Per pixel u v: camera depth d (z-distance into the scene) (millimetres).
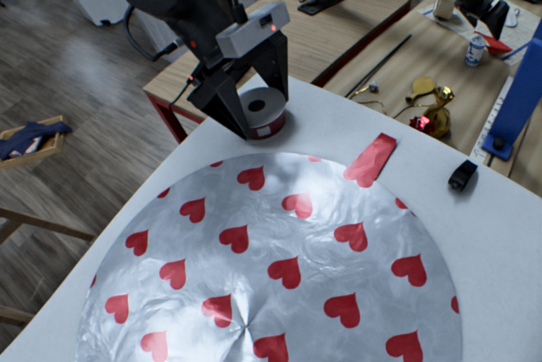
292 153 408
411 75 721
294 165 394
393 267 345
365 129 423
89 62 2018
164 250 351
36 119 1796
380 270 344
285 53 369
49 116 1803
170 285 337
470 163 391
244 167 393
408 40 780
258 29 280
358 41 813
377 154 403
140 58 2002
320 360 309
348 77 716
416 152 409
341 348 314
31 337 316
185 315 323
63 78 1955
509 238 365
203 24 291
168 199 380
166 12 234
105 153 1656
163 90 751
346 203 375
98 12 2103
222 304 329
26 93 1902
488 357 315
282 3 290
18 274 1370
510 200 384
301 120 430
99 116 1781
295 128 424
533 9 884
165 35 1677
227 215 369
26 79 1964
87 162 1636
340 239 357
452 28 810
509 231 368
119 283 336
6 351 310
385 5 894
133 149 1657
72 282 343
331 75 805
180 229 361
